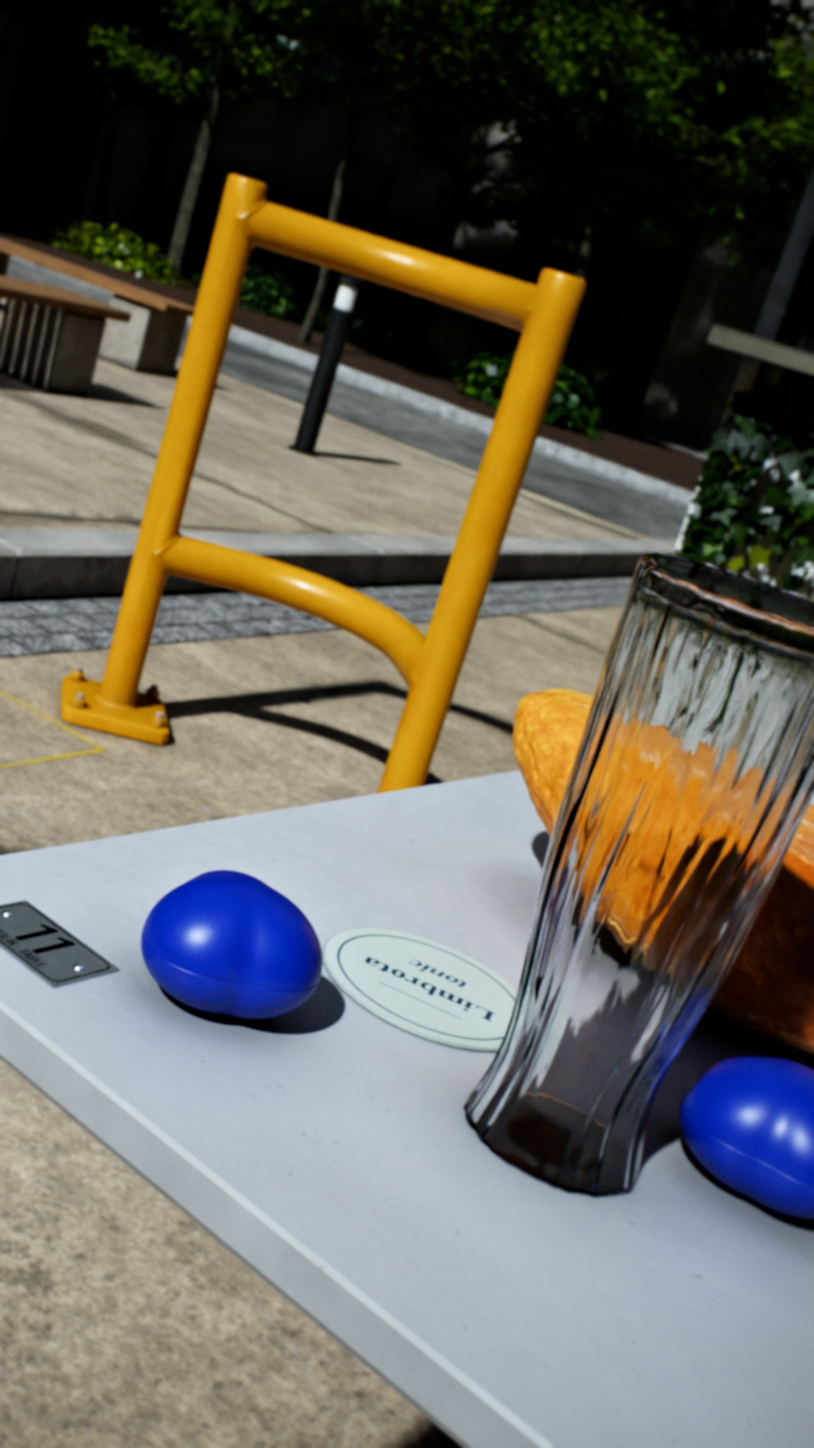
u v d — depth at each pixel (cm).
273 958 56.1
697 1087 57.1
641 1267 50.8
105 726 320.4
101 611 408.4
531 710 78.1
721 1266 52.3
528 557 650.3
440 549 583.5
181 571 319.5
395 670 444.6
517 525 819.4
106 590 422.6
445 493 855.4
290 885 71.9
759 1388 46.6
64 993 56.4
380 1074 57.7
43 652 359.9
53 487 546.0
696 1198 56.1
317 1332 164.1
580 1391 43.9
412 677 282.7
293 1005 57.0
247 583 321.2
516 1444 42.0
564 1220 52.1
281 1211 47.8
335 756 352.5
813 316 399.2
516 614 580.5
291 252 301.2
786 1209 55.1
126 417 763.4
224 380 1076.7
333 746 359.1
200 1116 51.4
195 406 307.6
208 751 329.5
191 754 324.5
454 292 294.1
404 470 898.4
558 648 544.5
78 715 318.9
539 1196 53.0
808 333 400.3
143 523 317.1
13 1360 147.2
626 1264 50.7
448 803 90.3
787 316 394.6
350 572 530.2
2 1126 181.8
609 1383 44.7
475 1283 47.3
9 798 273.9
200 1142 50.0
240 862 72.7
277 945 56.2
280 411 997.1
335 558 518.0
